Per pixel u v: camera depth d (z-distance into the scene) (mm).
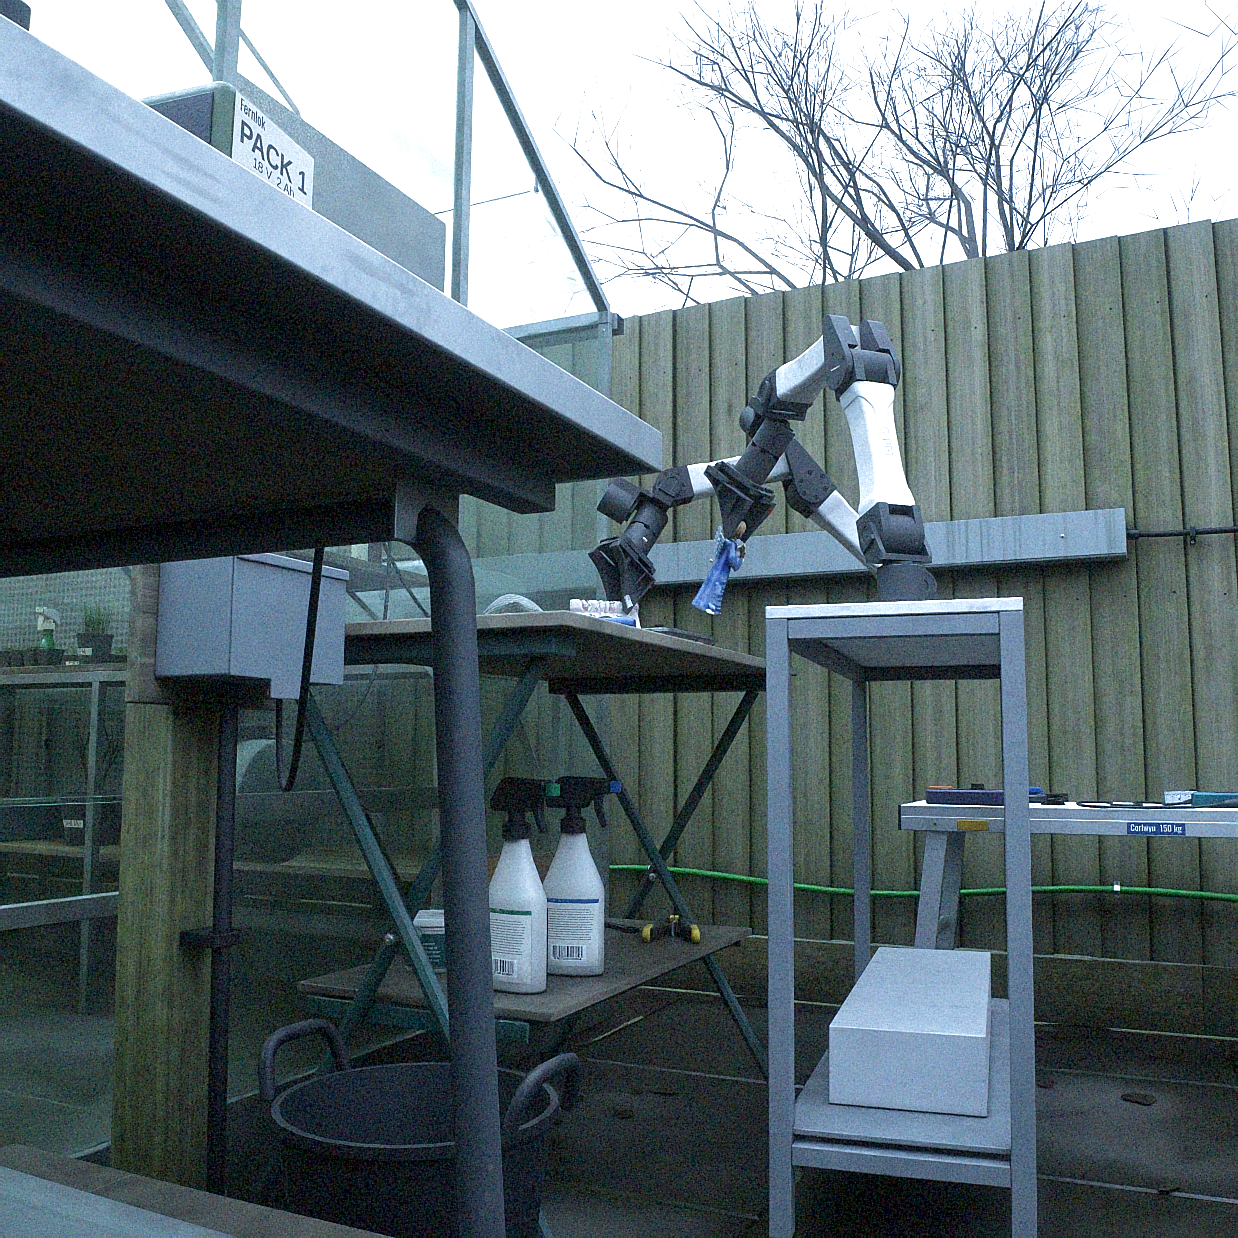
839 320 1667
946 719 2681
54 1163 812
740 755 2889
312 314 472
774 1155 1361
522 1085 1011
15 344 504
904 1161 1314
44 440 663
